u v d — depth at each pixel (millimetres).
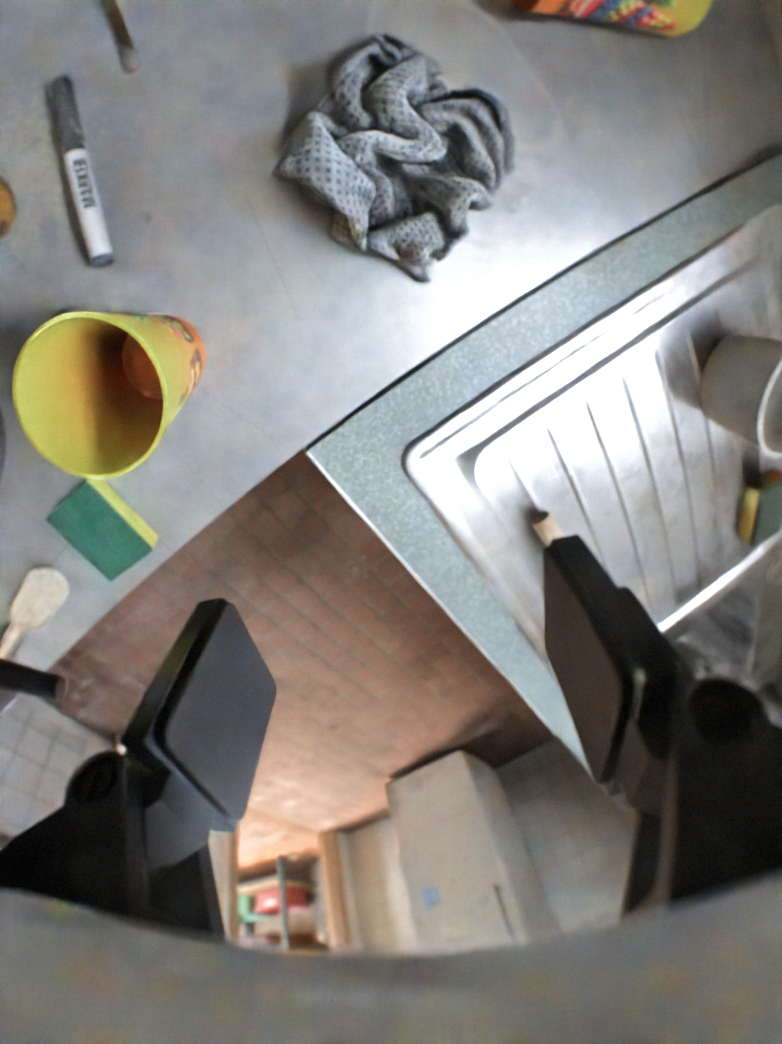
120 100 169
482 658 1895
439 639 1767
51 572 331
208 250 237
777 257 282
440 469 353
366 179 191
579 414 353
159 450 304
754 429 298
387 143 189
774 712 802
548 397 334
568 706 76
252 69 176
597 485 399
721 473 423
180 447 306
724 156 230
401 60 181
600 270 282
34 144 168
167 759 58
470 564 417
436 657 1827
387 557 1493
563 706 613
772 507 428
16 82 141
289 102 193
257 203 227
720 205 255
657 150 229
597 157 232
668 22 143
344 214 200
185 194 214
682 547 476
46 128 165
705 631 888
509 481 378
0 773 1224
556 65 191
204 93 179
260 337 276
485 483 375
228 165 209
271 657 1660
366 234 227
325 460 334
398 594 1592
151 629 1486
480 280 278
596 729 59
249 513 1310
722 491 439
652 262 282
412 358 302
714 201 253
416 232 227
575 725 72
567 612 69
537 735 2456
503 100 206
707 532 472
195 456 312
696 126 216
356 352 293
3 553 318
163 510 330
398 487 358
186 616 1481
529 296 289
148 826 52
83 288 230
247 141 203
